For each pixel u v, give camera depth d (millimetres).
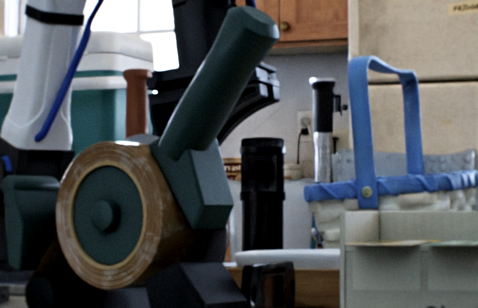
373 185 1185
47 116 1321
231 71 896
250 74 910
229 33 889
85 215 968
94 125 2594
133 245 936
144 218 928
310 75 4764
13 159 1328
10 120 1346
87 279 962
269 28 891
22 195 1018
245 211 1317
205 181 920
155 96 1065
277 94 1081
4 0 5334
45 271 1008
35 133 1325
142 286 961
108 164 952
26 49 1331
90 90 2599
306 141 4757
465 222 950
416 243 834
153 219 923
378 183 1188
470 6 3726
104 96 2591
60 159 1348
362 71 1184
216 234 950
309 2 4428
